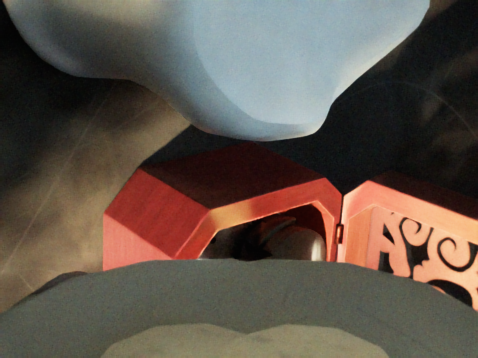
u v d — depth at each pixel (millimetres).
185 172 275
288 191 270
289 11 204
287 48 205
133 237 264
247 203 262
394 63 334
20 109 247
